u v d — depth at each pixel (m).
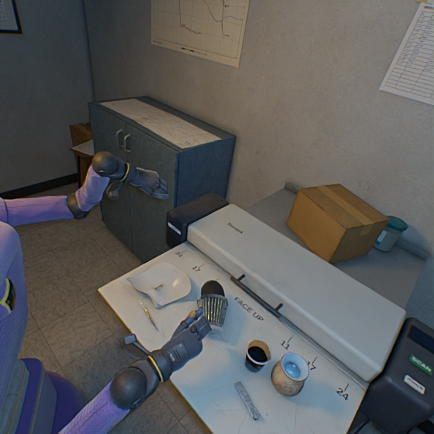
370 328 0.726
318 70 1.170
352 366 0.691
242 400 0.629
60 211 0.916
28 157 2.479
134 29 1.888
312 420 0.613
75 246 2.190
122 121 1.578
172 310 0.795
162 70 1.839
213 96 1.617
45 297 1.796
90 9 2.165
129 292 0.826
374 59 1.022
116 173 0.798
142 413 1.352
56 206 0.907
